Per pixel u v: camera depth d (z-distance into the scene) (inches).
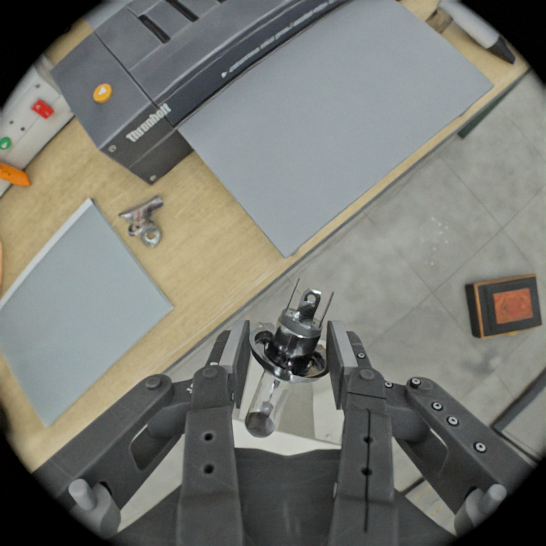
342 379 4.11
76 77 11.26
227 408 3.00
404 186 48.33
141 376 14.72
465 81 11.79
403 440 3.59
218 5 10.88
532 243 45.46
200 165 15.24
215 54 10.79
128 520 48.59
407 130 11.89
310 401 37.54
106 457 2.62
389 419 2.81
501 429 39.84
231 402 4.02
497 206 46.53
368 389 3.51
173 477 48.44
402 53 12.16
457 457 2.69
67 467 2.35
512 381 44.18
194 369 49.48
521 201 46.14
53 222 15.93
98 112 10.95
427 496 38.92
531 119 46.81
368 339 47.11
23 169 16.52
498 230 46.24
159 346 14.74
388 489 2.10
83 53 11.36
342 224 14.33
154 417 3.48
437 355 45.84
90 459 2.48
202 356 49.51
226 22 10.70
